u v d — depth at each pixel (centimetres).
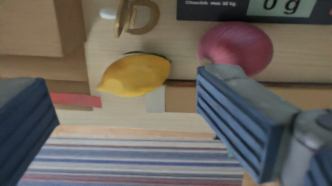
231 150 7.2
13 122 6.4
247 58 24.7
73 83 35.6
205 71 8.3
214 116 7.9
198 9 27.5
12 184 6.2
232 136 6.9
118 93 29.3
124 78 28.0
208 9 27.4
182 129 39.6
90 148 164.1
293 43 31.1
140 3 27.1
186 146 158.8
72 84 35.7
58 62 33.9
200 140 155.5
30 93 7.4
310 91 32.5
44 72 34.9
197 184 178.8
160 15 30.0
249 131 6.1
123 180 180.4
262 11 27.2
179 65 33.5
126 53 31.6
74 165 174.1
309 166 5.1
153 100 34.2
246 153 6.3
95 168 174.7
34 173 181.2
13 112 6.4
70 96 36.8
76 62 33.8
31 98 7.3
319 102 33.4
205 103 8.5
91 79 35.4
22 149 6.7
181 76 34.4
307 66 32.7
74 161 171.8
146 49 32.5
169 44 32.0
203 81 8.3
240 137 6.6
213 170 169.9
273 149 5.6
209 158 163.7
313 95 32.8
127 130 154.2
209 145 157.4
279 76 33.7
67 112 38.9
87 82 35.4
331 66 32.5
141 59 28.9
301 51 31.6
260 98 6.2
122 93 29.1
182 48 32.2
